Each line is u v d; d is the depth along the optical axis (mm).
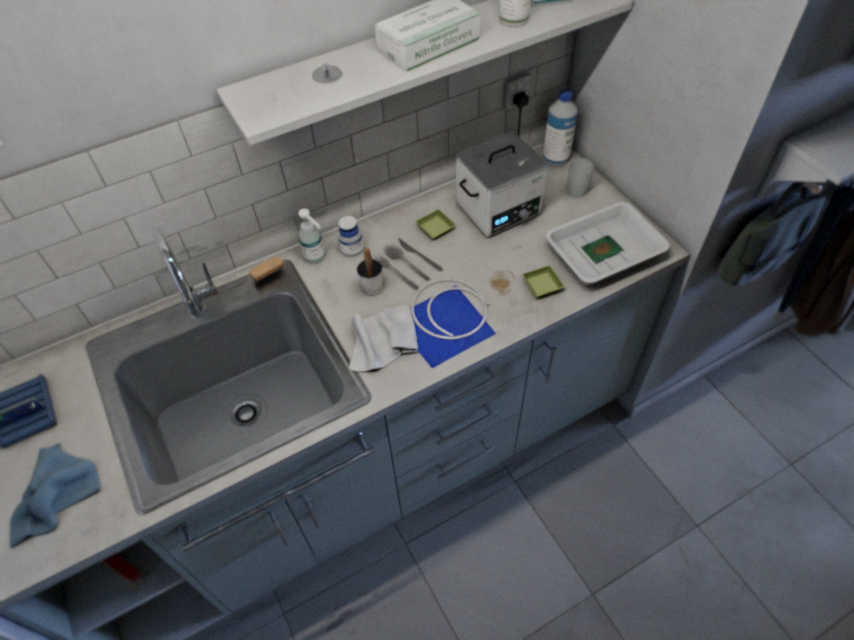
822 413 2555
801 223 1837
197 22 1365
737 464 2439
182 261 1767
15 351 1698
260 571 1953
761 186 1737
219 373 1922
